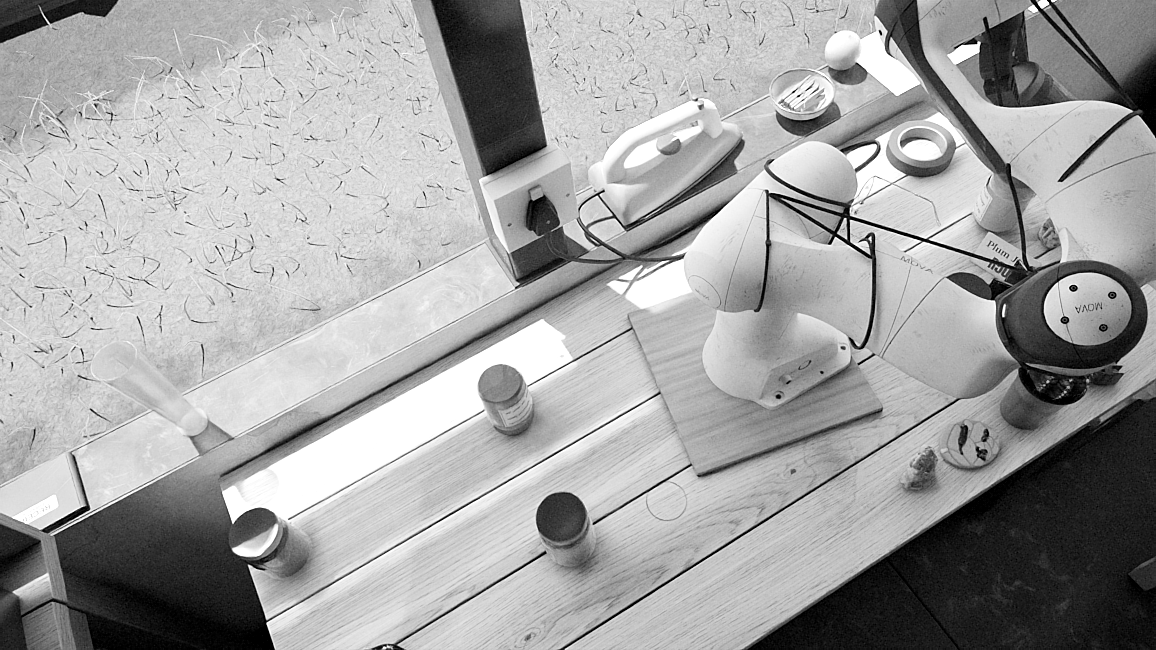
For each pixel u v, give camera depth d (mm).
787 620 1065
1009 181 854
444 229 2416
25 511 1157
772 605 1069
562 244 1274
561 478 1188
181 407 1233
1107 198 785
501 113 1001
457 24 873
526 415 1197
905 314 841
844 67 1432
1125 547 1806
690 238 1390
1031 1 864
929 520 1107
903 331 843
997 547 1830
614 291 1349
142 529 1251
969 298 841
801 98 1388
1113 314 723
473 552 1144
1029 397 1083
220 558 1435
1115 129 788
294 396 1224
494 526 1160
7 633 1009
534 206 1083
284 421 1232
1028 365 786
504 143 1043
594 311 1332
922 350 838
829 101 1395
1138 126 792
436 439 1240
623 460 1193
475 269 1315
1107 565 1790
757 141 1399
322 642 1100
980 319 821
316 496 1210
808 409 1194
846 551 1096
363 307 1297
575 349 1298
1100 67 864
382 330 1271
